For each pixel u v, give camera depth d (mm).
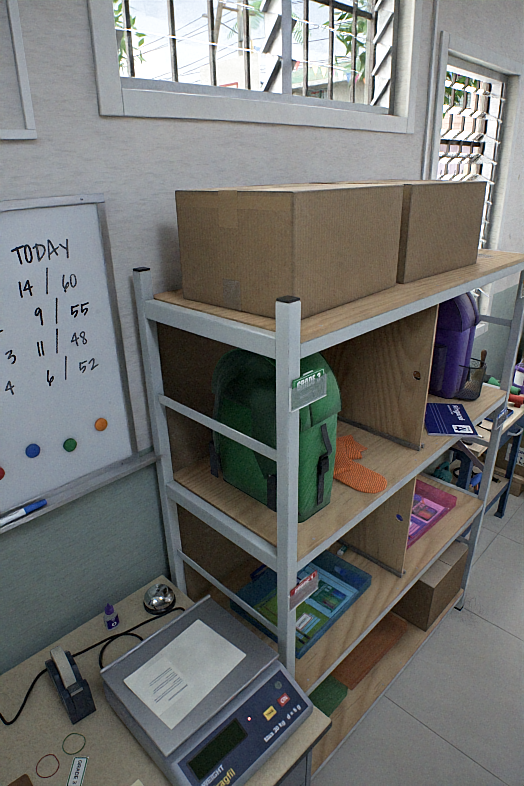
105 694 1012
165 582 1362
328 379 1045
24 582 1117
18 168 870
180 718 907
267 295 897
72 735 975
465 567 2065
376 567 1610
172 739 871
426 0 1554
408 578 1561
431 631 1921
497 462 2966
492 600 2202
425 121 1738
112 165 992
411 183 1074
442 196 1154
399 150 1677
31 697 1051
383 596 1498
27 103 837
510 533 2606
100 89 918
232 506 1167
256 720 943
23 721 1001
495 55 1953
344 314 925
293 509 939
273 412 996
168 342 1172
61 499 1079
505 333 2984
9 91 822
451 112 1903
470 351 1655
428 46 1631
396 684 1851
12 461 1006
